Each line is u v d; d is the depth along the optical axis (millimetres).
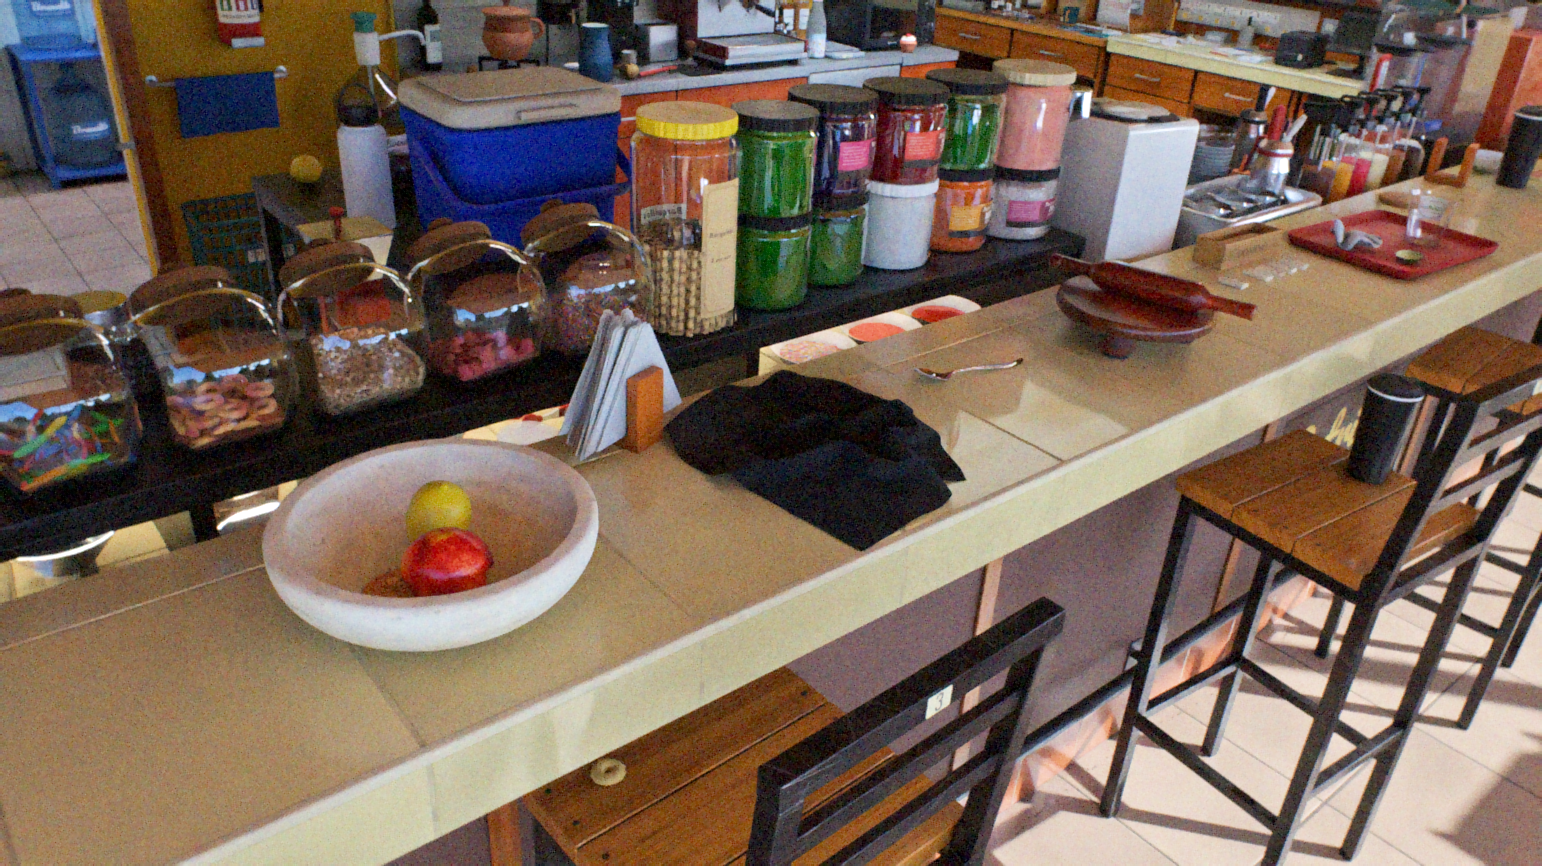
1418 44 3011
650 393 1331
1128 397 1562
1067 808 2318
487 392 1406
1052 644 1063
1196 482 1928
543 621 1060
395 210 2364
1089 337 1746
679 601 1099
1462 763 2496
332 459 1293
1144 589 2330
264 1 3767
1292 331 1813
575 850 1180
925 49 5116
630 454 1348
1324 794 2391
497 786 974
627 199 4308
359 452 1311
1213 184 2596
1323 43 5076
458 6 4178
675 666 1062
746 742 1323
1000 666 1005
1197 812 2327
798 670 1650
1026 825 2272
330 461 1292
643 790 1249
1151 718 2572
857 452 1303
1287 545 1798
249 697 950
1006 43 6140
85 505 1138
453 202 1997
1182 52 5350
